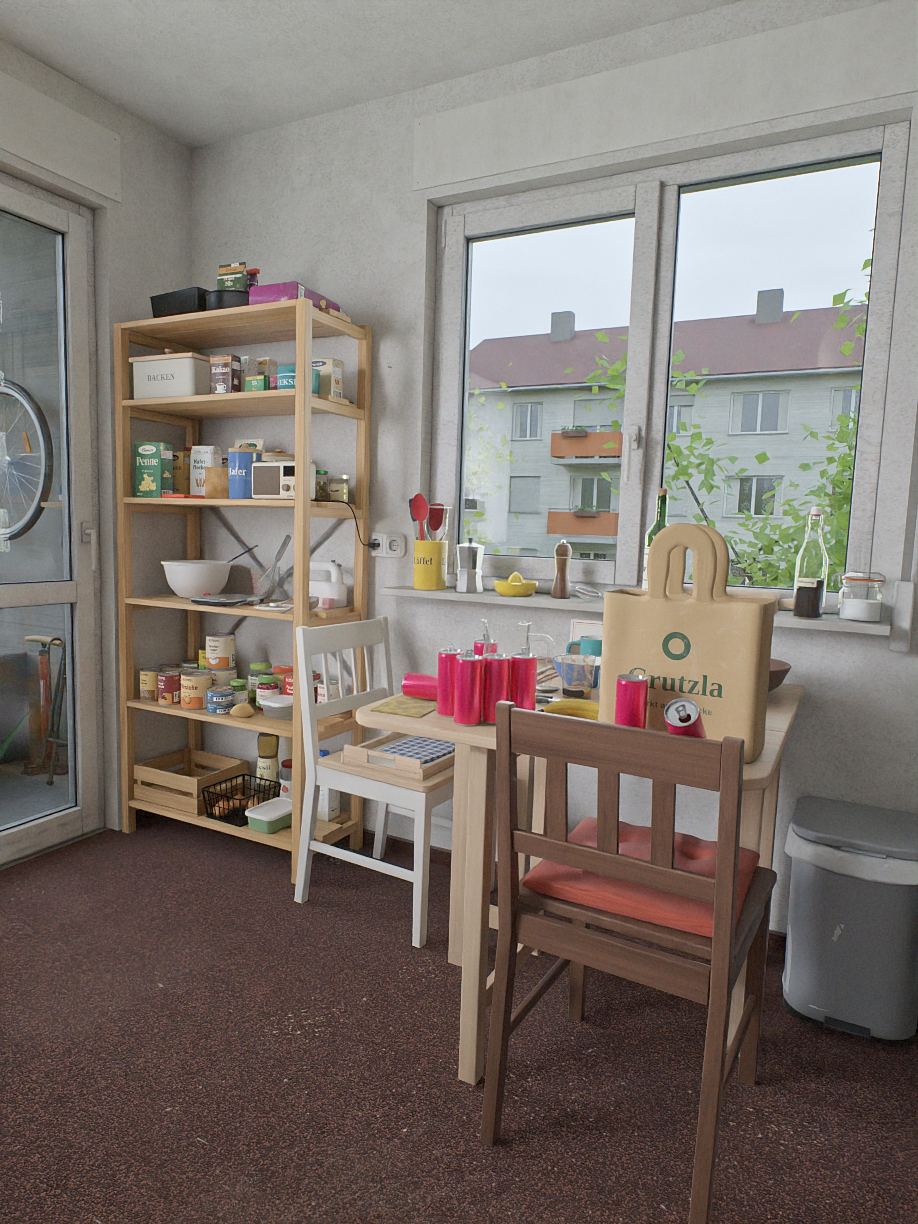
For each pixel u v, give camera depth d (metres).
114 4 2.030
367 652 2.454
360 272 2.523
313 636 2.239
